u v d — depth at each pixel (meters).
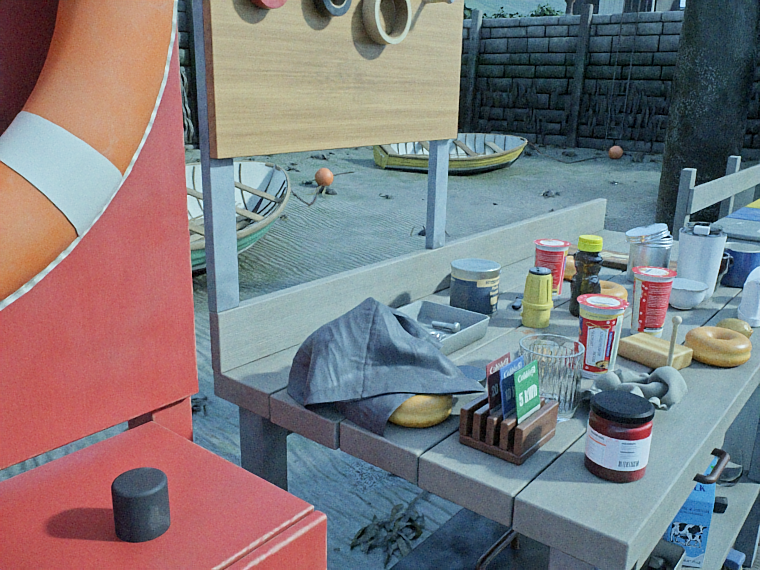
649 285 1.124
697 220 4.046
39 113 0.590
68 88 0.597
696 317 1.267
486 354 1.069
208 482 0.731
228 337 0.972
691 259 1.335
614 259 1.611
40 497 0.699
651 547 0.878
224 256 0.941
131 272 0.779
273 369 0.995
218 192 0.912
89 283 0.742
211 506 0.690
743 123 3.938
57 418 0.743
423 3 1.145
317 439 0.874
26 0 0.638
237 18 0.863
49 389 0.730
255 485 0.728
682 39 3.948
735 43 3.761
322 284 1.106
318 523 0.677
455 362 1.035
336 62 1.013
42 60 0.659
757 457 1.821
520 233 1.615
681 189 2.717
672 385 0.859
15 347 0.693
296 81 0.960
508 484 0.723
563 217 1.788
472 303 1.217
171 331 0.838
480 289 1.209
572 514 0.674
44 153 0.584
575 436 0.826
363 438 0.827
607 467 0.726
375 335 0.883
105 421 0.790
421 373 0.878
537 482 0.727
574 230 1.861
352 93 1.053
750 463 1.837
